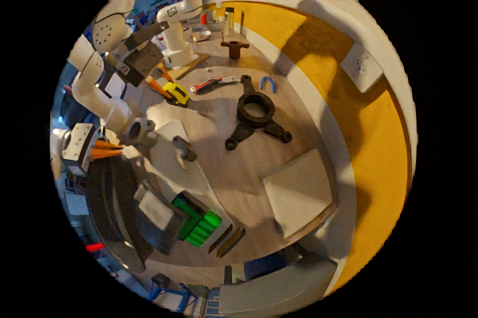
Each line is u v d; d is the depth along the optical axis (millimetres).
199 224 164
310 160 229
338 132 217
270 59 421
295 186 208
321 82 226
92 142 80
